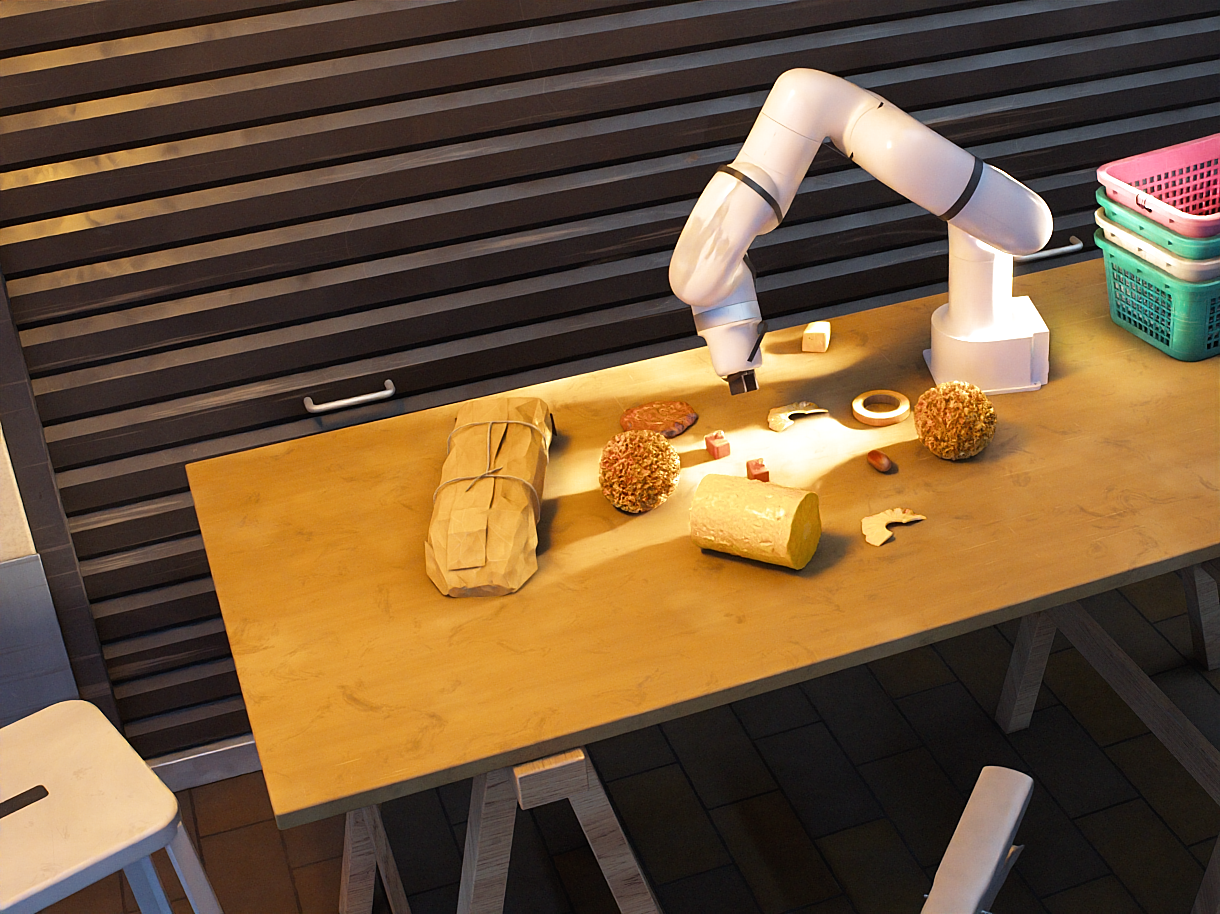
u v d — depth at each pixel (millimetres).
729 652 1858
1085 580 1946
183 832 1817
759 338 2129
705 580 1972
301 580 1996
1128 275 2395
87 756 1881
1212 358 2373
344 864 2526
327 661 1865
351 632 1908
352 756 1731
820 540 2032
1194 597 2913
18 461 2450
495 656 1864
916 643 1884
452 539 1958
